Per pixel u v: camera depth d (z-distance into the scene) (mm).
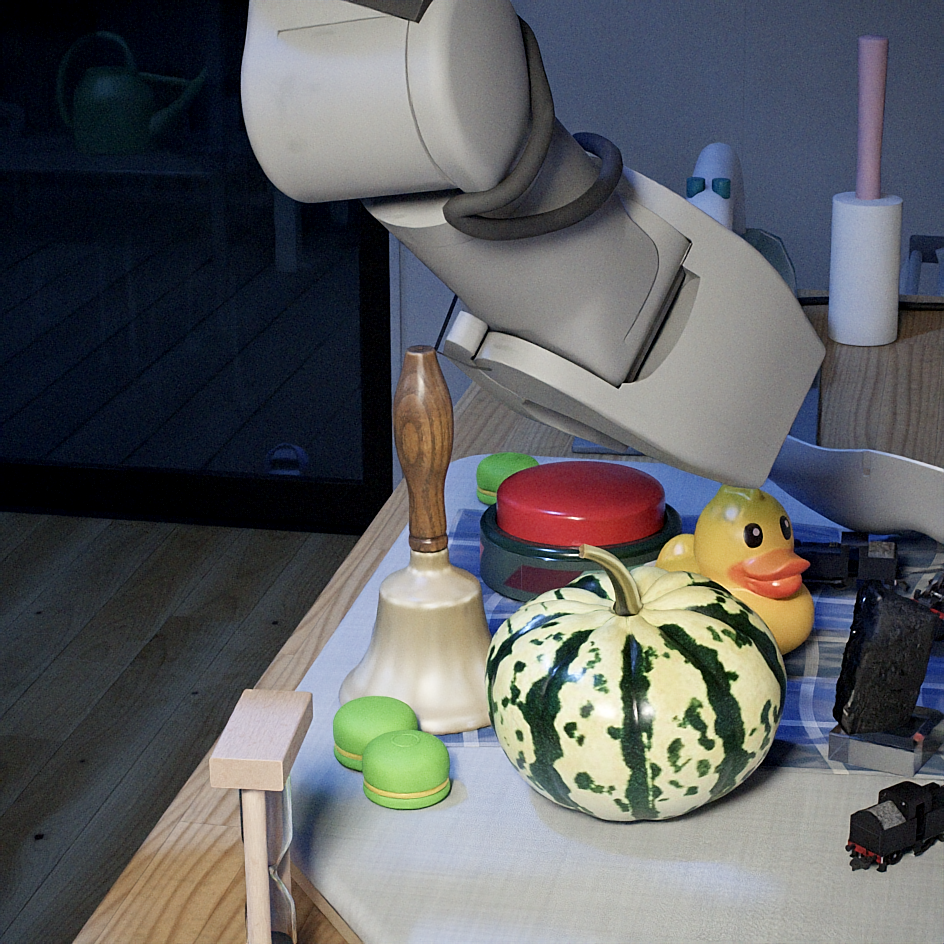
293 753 843
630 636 945
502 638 962
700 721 923
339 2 724
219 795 1069
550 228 775
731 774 945
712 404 872
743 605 968
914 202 3476
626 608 958
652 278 850
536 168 747
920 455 1512
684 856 943
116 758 3087
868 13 3403
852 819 932
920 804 939
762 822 970
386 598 1057
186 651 3417
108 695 3273
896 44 3409
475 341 858
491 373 876
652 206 858
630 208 846
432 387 1027
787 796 992
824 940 880
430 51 709
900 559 1245
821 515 1222
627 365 855
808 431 1539
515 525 1191
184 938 949
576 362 850
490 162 733
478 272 796
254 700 870
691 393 867
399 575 1064
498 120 734
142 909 971
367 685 1065
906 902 905
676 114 3504
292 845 961
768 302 880
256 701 869
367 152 727
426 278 3658
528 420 1582
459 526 1294
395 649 1056
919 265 2627
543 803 987
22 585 3657
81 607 3573
